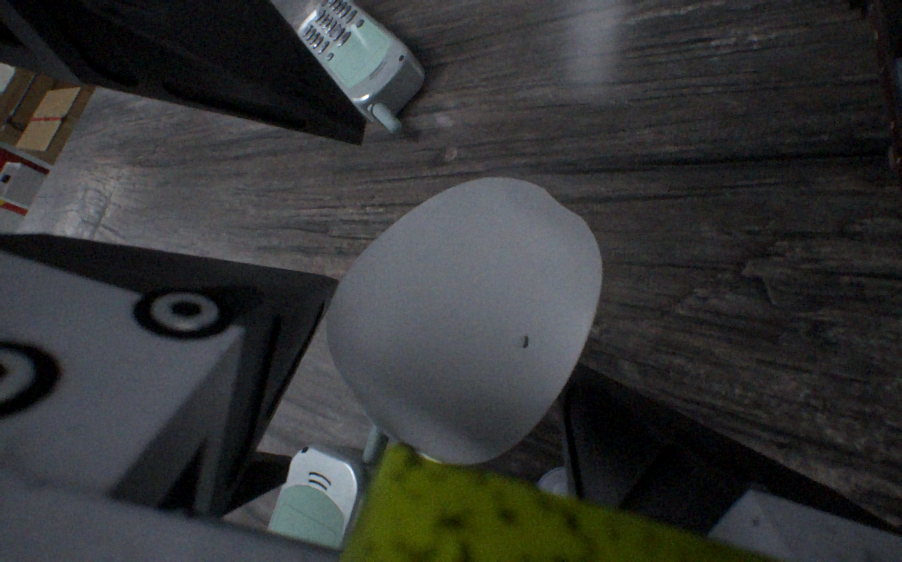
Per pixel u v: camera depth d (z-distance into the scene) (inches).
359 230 11.21
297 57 3.92
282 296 2.88
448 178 10.37
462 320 3.70
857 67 7.06
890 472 5.43
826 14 7.54
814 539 1.98
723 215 7.28
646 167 8.17
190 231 15.07
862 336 5.97
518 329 3.63
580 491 3.56
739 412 6.33
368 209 11.30
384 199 11.14
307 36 13.60
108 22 3.21
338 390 9.87
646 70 8.83
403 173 11.12
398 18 13.38
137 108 20.98
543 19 10.58
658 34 8.96
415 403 3.73
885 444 5.53
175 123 18.44
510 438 3.59
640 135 8.43
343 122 4.14
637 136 8.46
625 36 9.32
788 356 6.28
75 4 3.13
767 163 7.22
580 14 10.09
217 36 3.56
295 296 3.01
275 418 10.49
